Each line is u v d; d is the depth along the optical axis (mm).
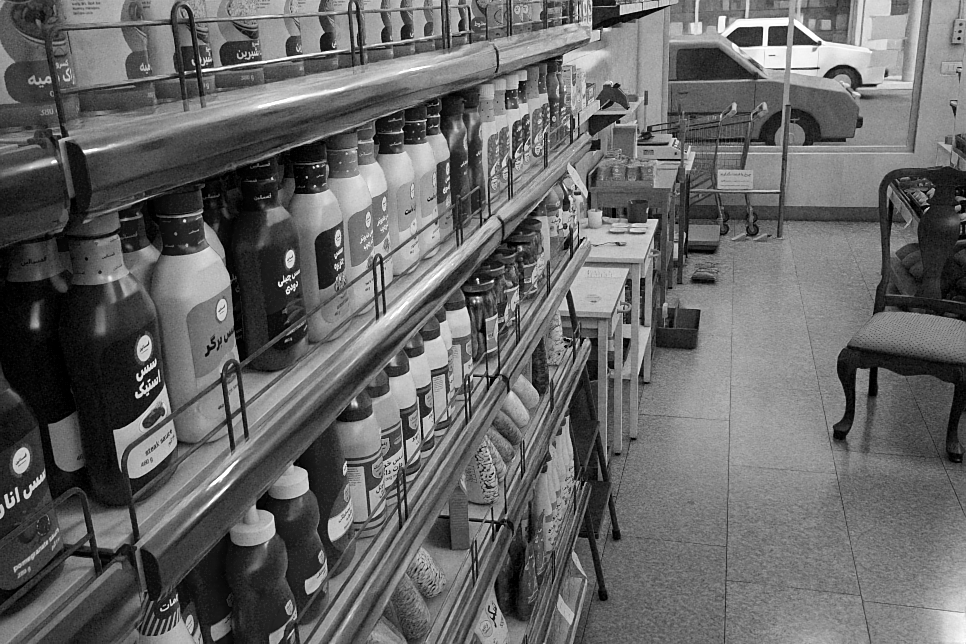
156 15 679
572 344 2563
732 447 3933
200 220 738
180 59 658
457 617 1481
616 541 3289
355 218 1031
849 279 6125
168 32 686
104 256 636
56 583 588
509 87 1762
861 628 2798
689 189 6610
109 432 653
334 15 940
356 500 1122
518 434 1972
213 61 765
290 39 851
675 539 3288
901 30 7178
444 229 1371
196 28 700
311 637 929
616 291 3396
